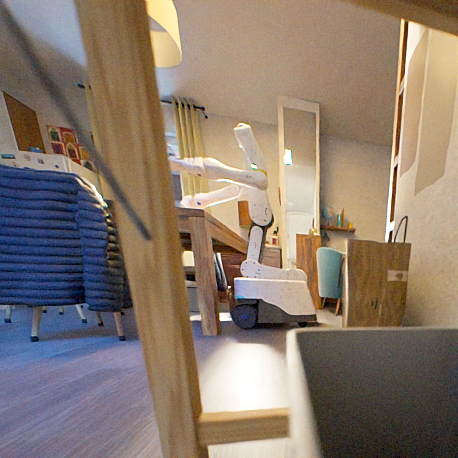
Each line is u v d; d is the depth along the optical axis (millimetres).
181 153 3118
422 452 363
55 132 2959
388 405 327
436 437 363
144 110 217
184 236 1919
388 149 3807
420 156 733
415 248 774
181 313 273
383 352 306
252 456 522
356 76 2543
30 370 910
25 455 498
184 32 2170
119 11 198
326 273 2657
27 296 1144
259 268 1836
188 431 303
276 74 2568
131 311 2370
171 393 287
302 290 1859
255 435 330
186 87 2808
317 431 307
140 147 223
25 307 2328
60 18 2103
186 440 306
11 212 1058
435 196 656
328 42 2195
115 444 540
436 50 639
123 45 203
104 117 212
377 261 600
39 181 1060
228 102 3017
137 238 240
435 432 361
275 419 330
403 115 844
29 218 1080
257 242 1818
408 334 310
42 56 2490
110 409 676
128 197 230
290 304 1812
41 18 2111
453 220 581
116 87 209
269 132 3424
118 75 207
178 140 3056
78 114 2973
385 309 635
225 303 3436
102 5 195
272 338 1554
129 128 218
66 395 741
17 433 563
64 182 1076
